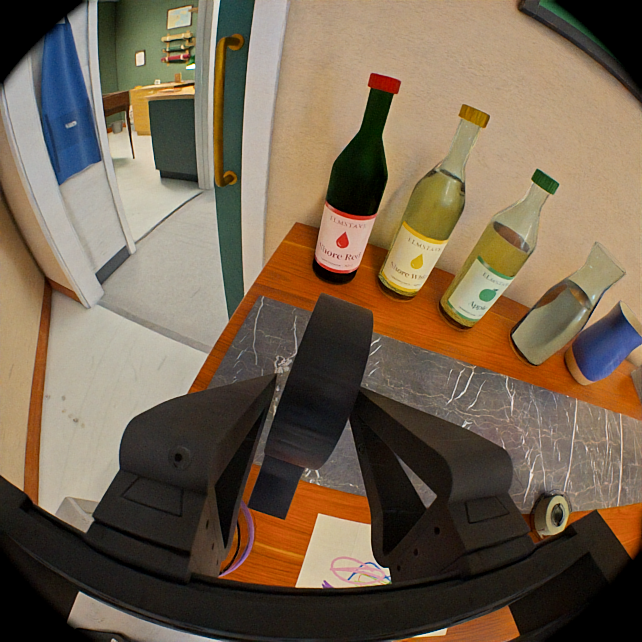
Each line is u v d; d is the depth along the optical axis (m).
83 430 0.864
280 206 0.531
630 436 0.314
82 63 0.570
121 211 1.330
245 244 0.614
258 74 0.324
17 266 0.849
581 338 0.379
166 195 2.116
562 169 0.298
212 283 1.531
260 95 0.353
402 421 0.073
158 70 2.959
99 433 0.882
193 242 1.740
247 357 0.322
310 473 0.250
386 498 0.074
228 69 0.357
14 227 0.842
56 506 0.615
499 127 0.300
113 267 1.438
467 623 0.145
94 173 1.018
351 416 0.112
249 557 0.187
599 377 0.341
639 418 0.351
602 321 0.337
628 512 0.206
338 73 0.313
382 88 0.217
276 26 0.256
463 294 0.369
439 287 0.477
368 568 0.193
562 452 0.289
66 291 1.215
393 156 0.398
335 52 0.287
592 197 0.300
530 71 0.212
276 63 0.306
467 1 0.168
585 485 0.251
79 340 1.120
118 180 2.262
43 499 0.604
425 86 0.295
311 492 0.239
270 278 0.416
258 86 0.341
